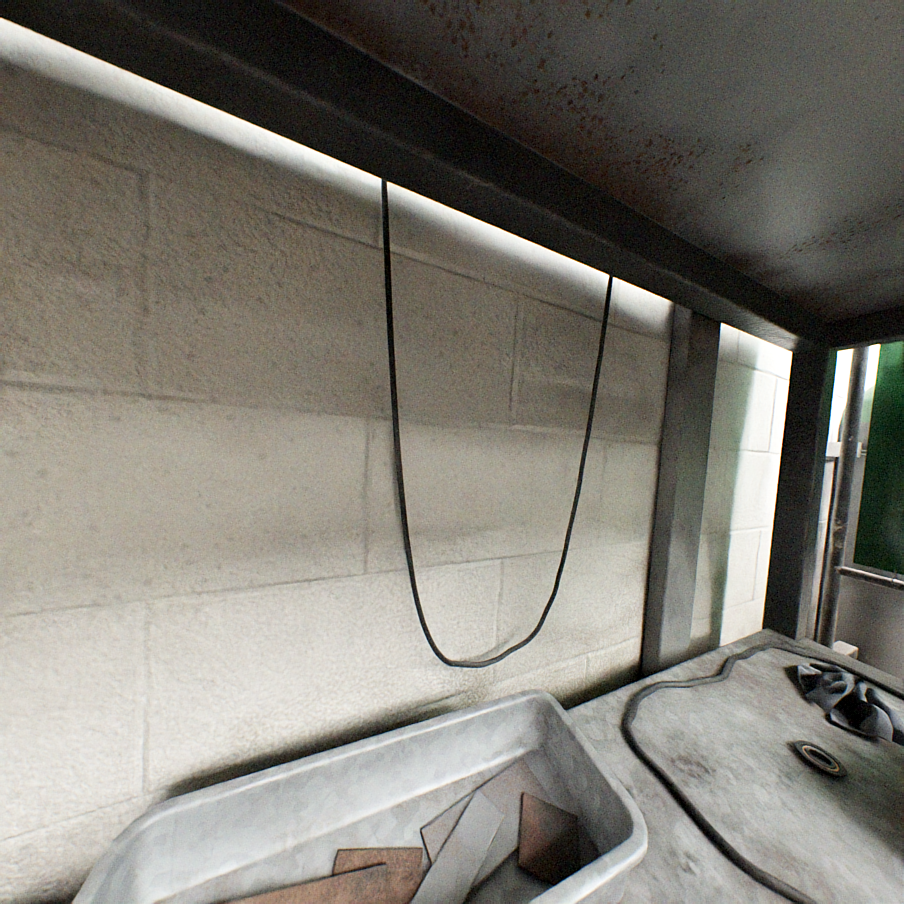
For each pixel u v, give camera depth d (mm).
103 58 178
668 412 547
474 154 241
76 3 155
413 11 183
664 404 557
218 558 291
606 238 305
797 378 572
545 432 449
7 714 241
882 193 284
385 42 198
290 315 303
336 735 351
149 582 271
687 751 334
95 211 241
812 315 511
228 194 277
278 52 184
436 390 372
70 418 244
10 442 231
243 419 292
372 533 351
